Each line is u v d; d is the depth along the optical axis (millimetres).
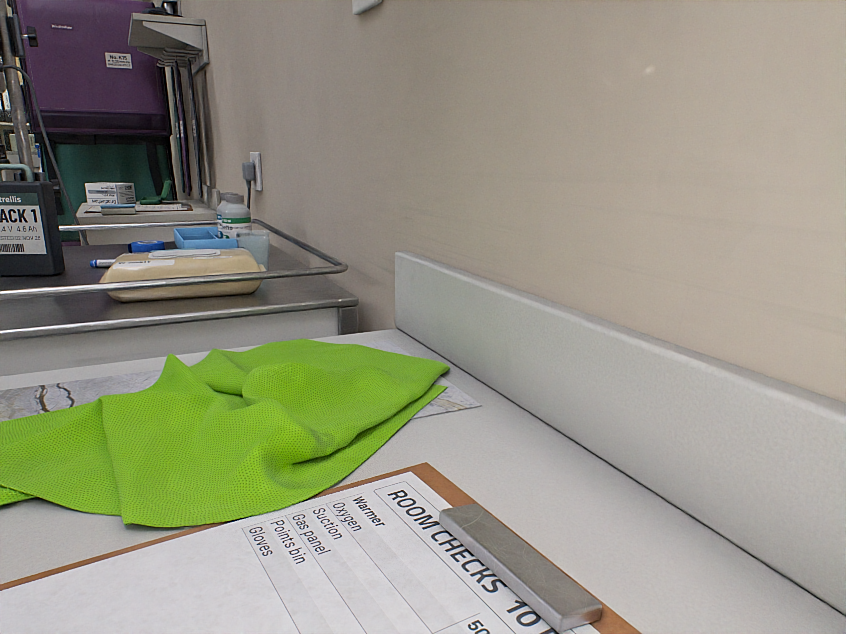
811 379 309
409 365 594
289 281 903
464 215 601
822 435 286
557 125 462
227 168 1878
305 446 408
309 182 1083
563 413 458
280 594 292
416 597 290
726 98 334
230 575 305
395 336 707
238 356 626
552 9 454
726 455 333
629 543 338
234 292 810
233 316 751
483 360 556
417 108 670
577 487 393
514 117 510
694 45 349
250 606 285
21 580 306
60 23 2330
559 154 463
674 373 359
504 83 518
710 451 342
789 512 305
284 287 864
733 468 330
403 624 274
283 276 770
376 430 466
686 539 342
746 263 333
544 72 469
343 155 905
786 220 311
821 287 299
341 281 978
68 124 2419
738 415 324
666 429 369
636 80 389
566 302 473
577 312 448
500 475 407
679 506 367
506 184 530
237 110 1625
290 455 404
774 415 306
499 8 514
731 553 331
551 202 477
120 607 285
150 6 2433
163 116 2538
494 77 530
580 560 324
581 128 439
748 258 332
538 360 479
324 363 610
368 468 415
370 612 281
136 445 404
